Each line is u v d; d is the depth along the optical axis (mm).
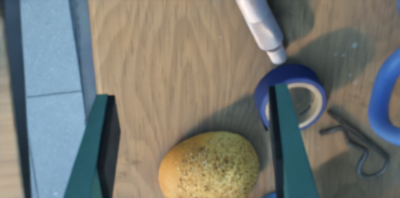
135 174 633
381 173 680
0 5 564
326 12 577
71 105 1600
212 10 558
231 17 564
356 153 666
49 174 1693
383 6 583
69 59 1536
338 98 627
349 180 683
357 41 598
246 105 613
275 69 595
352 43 598
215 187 607
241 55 585
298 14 573
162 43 566
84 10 906
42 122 1610
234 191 614
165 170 614
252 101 612
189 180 604
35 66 1531
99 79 574
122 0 540
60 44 1513
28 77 1542
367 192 696
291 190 199
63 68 1545
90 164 212
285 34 581
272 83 587
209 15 560
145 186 642
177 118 608
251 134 632
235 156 605
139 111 597
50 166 1681
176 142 622
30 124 1608
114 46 560
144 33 558
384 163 679
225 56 583
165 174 614
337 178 679
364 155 664
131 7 544
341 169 673
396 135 552
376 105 582
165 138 617
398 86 631
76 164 213
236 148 607
